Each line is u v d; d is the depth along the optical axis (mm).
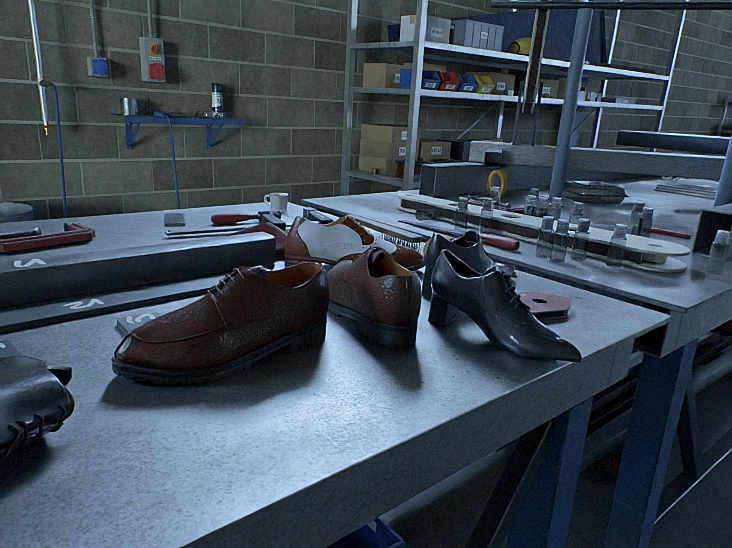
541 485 1038
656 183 3039
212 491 524
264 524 568
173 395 682
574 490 1072
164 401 668
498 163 2364
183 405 662
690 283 1262
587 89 5650
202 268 1117
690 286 1240
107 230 1427
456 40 3866
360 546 1548
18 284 915
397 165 4017
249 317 750
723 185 2035
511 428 851
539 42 2131
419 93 3597
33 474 535
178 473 546
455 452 766
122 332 847
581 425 1016
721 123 9067
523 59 4188
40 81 2891
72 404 589
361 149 4261
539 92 2281
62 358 759
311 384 726
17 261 945
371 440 615
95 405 653
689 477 1724
